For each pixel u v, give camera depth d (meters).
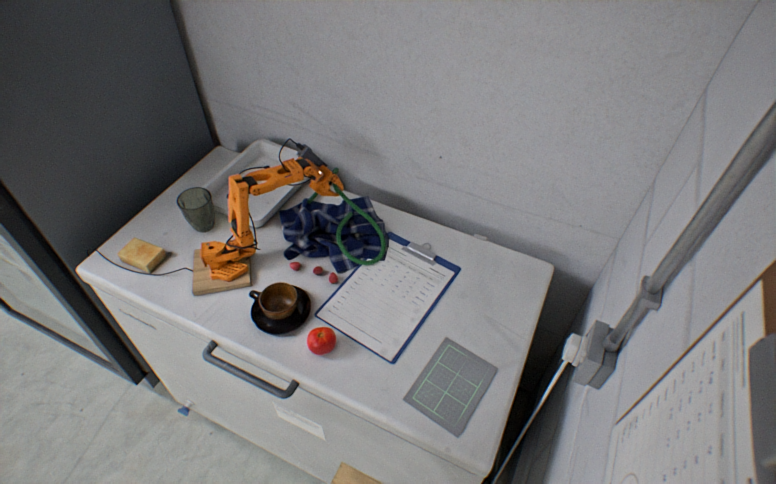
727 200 0.589
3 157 1.062
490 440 0.967
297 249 1.260
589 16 0.921
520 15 0.975
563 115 1.078
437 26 1.066
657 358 0.632
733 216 0.551
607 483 0.525
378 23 1.123
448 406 1.007
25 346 2.005
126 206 1.421
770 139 0.502
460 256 1.279
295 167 1.123
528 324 1.146
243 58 1.385
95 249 1.267
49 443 1.754
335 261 1.233
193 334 1.152
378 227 1.289
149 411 1.840
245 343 1.096
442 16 1.046
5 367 1.943
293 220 1.345
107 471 1.695
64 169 1.201
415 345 1.101
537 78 1.047
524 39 1.003
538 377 1.836
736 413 0.323
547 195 1.244
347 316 1.142
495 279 1.231
